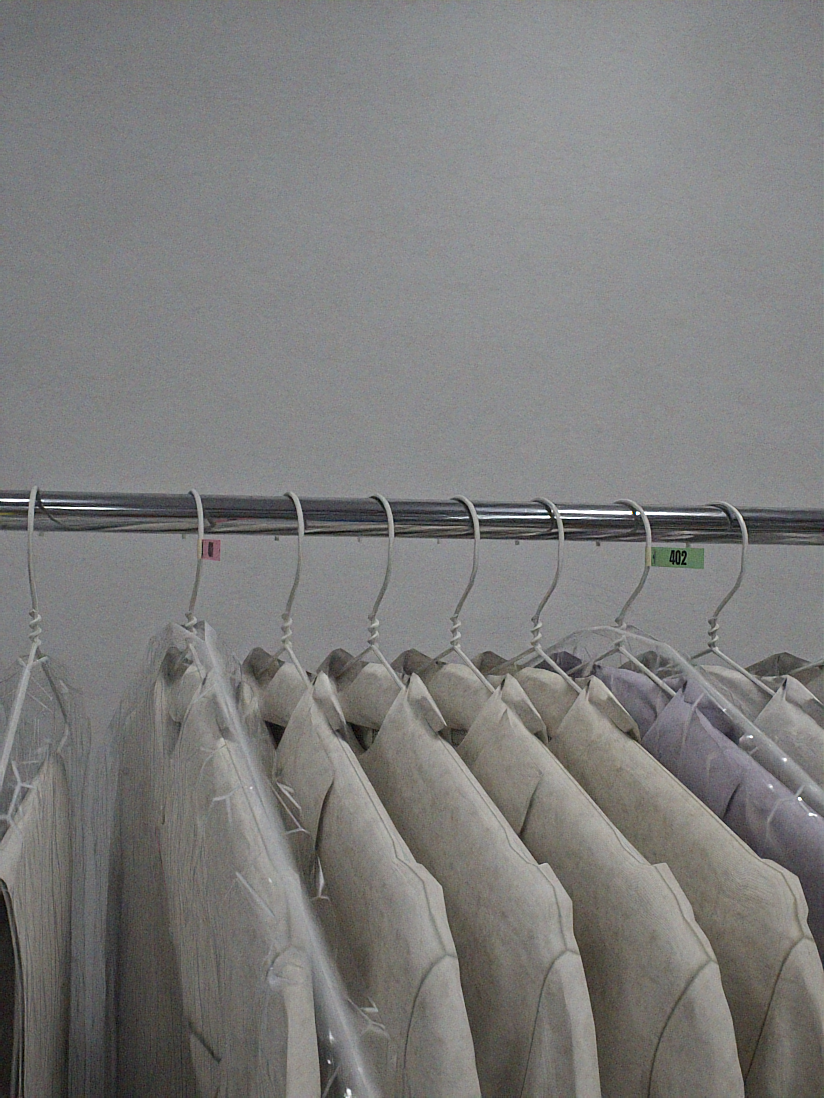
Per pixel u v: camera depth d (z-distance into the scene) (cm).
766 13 105.9
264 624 102.4
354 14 101.9
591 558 105.4
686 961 37.4
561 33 103.9
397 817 50.5
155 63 100.1
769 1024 39.3
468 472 104.0
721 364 106.3
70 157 99.6
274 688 57.7
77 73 99.4
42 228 99.5
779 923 39.2
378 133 102.4
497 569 104.5
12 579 99.9
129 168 100.1
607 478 105.4
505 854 41.4
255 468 101.9
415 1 102.4
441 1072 35.5
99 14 99.5
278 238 101.7
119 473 100.7
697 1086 36.5
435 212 103.1
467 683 56.3
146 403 100.8
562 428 104.8
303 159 101.7
